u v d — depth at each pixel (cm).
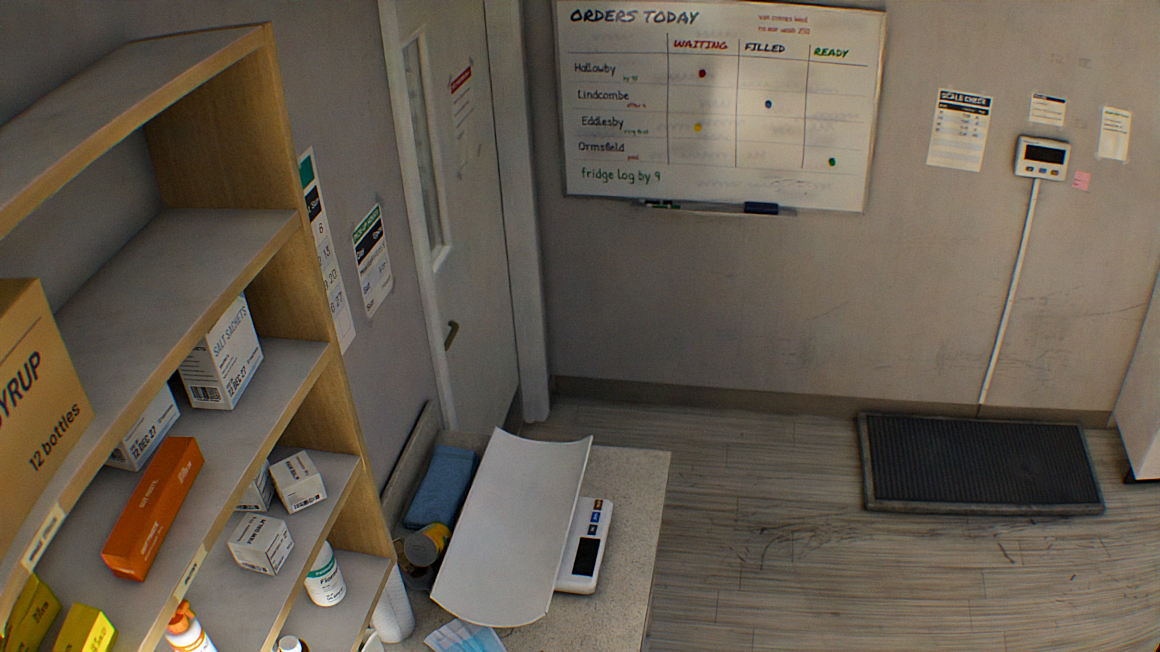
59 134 62.6
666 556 292.8
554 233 325.6
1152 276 278.7
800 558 287.3
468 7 242.6
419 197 194.8
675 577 284.7
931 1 245.0
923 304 311.5
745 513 307.4
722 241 313.7
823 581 277.7
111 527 82.3
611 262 328.4
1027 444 316.0
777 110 278.3
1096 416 323.0
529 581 166.9
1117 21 225.3
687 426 349.4
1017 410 330.1
